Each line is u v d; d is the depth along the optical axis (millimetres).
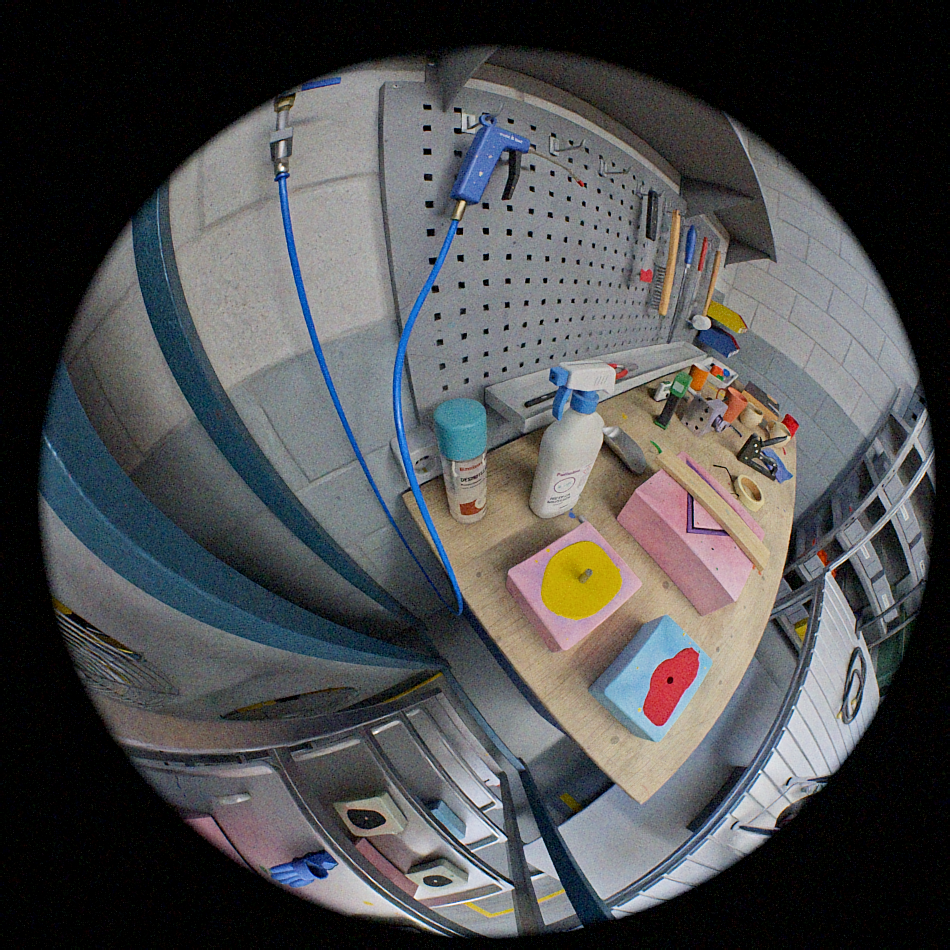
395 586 769
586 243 302
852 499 442
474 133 105
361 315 256
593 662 304
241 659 175
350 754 242
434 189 161
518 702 915
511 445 568
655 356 643
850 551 251
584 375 255
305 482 366
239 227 88
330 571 538
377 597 645
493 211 211
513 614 354
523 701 917
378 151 100
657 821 296
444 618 1161
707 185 172
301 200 109
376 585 627
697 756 469
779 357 727
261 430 266
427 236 221
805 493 836
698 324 629
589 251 317
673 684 222
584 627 285
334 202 132
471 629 1130
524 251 276
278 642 158
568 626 287
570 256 312
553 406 294
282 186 69
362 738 252
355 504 461
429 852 127
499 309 334
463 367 376
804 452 785
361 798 177
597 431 329
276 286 168
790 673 657
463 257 265
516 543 425
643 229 310
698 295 594
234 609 108
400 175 131
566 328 429
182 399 161
